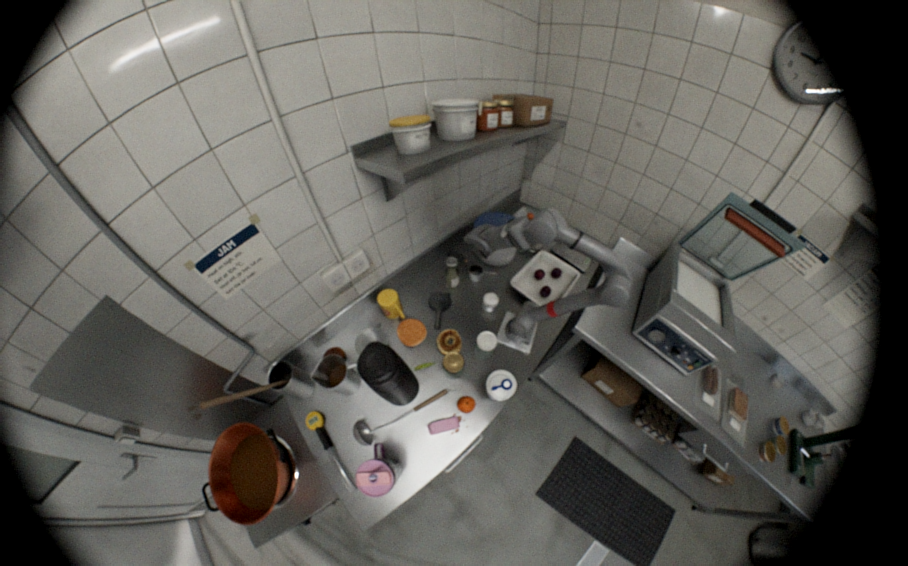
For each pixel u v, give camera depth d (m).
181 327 0.398
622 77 0.520
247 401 0.694
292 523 0.471
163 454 0.419
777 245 0.223
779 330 0.331
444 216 0.975
